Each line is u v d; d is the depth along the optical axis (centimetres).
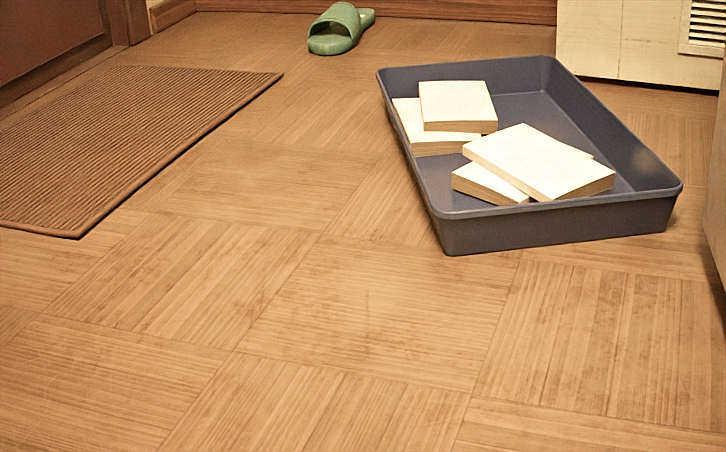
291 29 181.3
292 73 155.1
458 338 82.3
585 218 94.3
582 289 88.3
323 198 110.1
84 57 169.9
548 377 76.2
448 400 74.4
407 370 78.5
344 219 104.8
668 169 97.7
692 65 133.6
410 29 176.2
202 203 110.8
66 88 156.9
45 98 152.8
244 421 73.4
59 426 73.7
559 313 84.8
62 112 143.3
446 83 133.9
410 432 71.1
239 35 179.9
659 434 68.6
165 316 88.3
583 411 71.9
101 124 136.8
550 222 94.0
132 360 81.9
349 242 99.8
